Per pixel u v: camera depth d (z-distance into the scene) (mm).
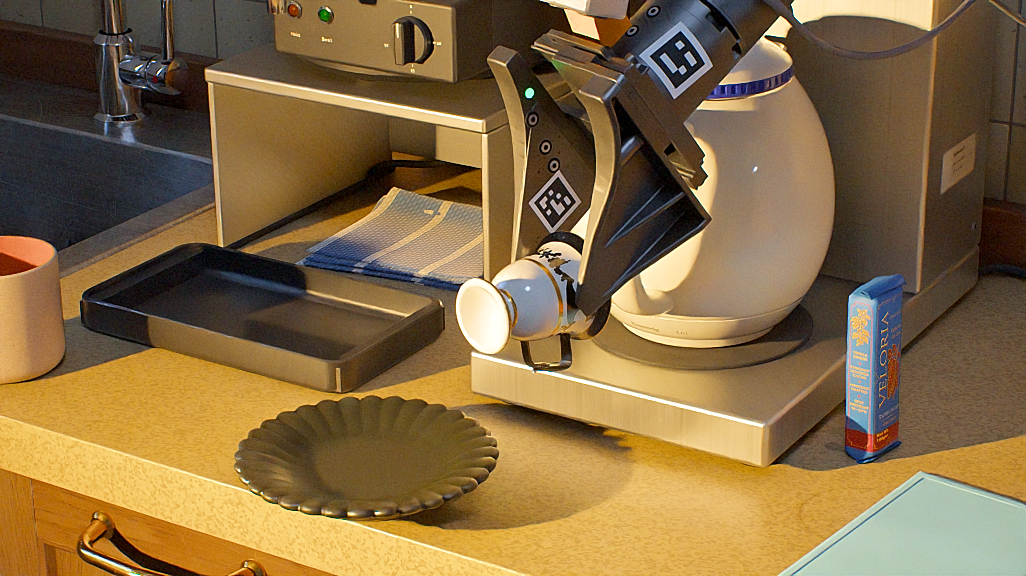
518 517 1306
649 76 1104
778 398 1362
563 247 1145
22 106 2058
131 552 1480
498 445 1395
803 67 1500
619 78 1074
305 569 1395
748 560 1256
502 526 1296
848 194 1514
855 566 1244
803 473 1355
